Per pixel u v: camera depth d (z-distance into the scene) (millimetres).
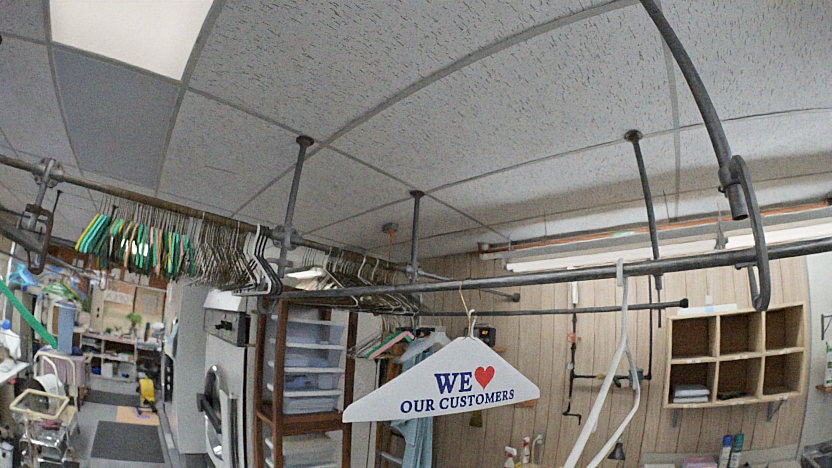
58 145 901
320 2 564
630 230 1664
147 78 703
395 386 438
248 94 885
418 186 1577
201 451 2138
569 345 2021
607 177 1260
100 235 540
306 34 663
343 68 802
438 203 1770
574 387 1922
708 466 968
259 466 1311
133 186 1524
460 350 506
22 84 421
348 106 983
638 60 602
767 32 285
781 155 668
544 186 1442
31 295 2272
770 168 780
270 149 1243
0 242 1573
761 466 785
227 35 621
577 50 638
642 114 808
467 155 1252
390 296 1192
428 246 2660
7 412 1049
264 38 658
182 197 1746
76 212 1946
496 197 1629
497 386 537
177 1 461
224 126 1048
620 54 605
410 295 1404
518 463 1912
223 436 1389
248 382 1411
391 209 1902
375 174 1471
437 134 1123
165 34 553
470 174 1412
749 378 1038
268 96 907
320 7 579
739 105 578
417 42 701
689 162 981
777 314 1009
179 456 2293
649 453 1410
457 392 491
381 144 1213
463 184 1519
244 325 1444
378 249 2868
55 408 1424
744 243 939
